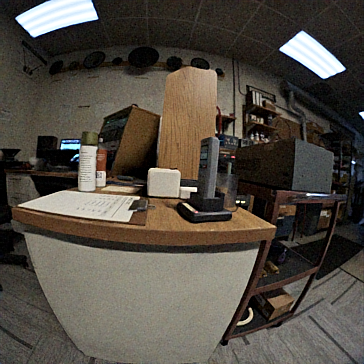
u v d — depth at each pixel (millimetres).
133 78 1829
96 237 244
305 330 407
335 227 1943
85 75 1722
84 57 1665
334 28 504
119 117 1331
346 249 1126
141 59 1726
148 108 1913
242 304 393
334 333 271
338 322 327
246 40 1408
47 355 218
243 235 276
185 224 291
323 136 2222
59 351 274
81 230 239
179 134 696
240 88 2016
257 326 458
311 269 424
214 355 411
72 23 993
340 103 1885
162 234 257
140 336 306
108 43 1612
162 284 286
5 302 342
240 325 485
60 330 395
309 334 366
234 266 301
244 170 700
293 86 1809
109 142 1327
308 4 429
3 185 1055
